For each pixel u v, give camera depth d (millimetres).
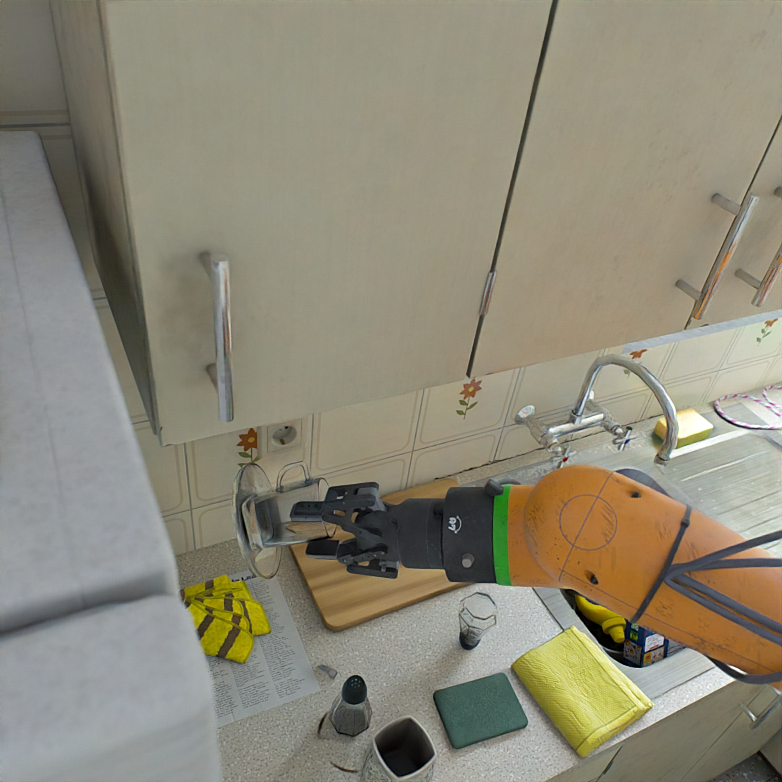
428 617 1123
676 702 1061
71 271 450
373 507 734
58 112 681
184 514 1107
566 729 991
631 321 758
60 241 477
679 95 588
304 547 1178
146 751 251
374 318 589
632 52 539
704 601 498
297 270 525
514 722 995
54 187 542
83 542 292
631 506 541
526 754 973
